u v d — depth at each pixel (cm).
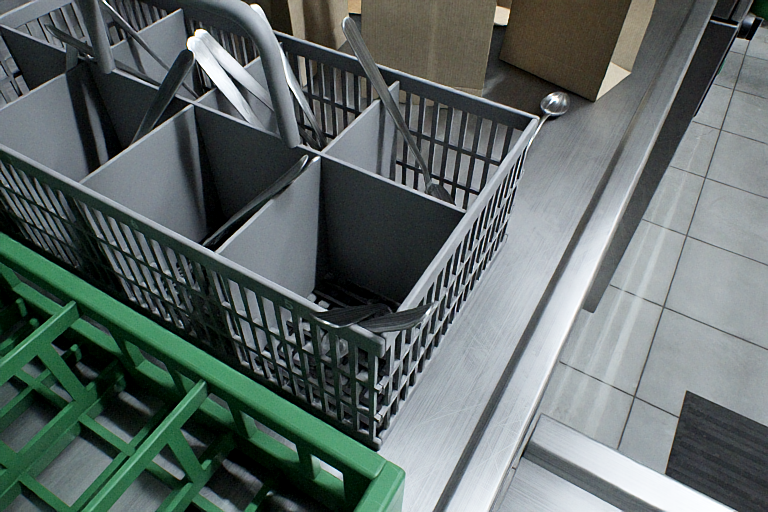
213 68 40.6
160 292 37.4
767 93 216.4
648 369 136.6
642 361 138.0
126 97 43.6
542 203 50.8
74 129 44.5
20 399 35.7
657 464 121.3
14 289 39.4
